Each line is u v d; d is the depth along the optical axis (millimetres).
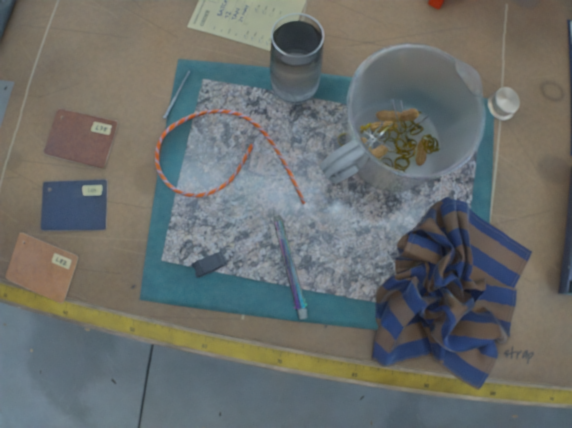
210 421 1561
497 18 825
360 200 778
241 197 778
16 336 1591
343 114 796
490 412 1564
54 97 804
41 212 778
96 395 1569
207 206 777
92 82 807
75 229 773
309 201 778
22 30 821
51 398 1565
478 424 1558
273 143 784
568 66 815
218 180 782
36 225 776
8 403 1559
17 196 782
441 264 722
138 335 754
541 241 775
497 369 748
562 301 762
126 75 808
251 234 771
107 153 788
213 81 803
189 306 760
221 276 766
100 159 787
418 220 775
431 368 749
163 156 789
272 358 751
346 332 756
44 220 775
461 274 760
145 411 1564
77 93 804
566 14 830
